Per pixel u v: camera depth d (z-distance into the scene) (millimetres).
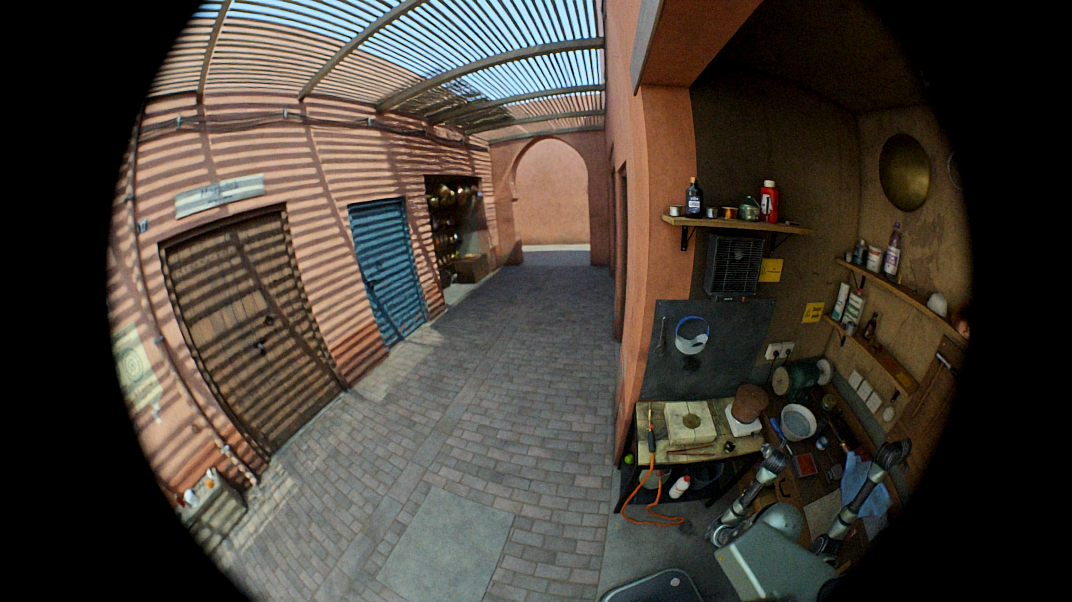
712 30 278
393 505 1049
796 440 521
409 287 3549
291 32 464
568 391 2286
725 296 800
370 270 2777
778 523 139
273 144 1151
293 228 1590
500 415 2033
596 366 2613
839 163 466
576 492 1263
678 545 708
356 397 2105
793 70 356
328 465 1193
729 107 613
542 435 1796
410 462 1461
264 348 1263
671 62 486
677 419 921
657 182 809
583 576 658
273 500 563
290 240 1590
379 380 2438
